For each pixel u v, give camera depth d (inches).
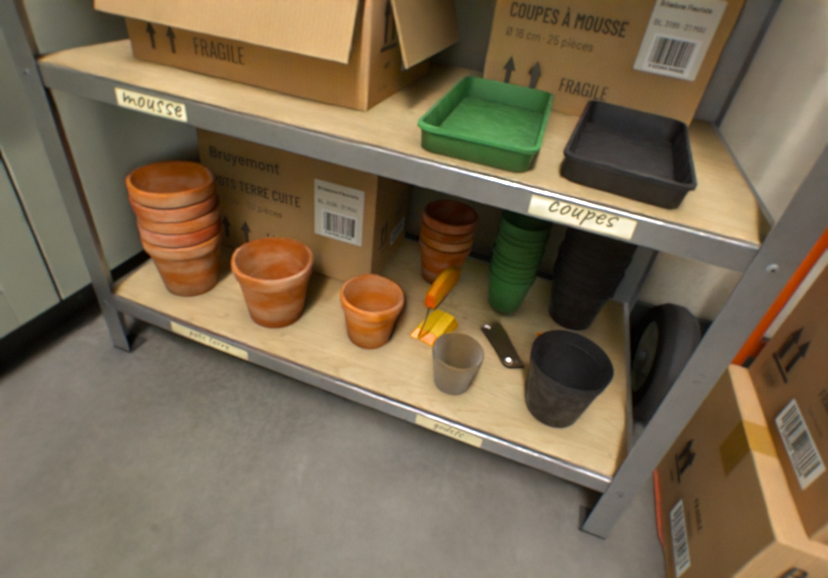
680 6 22.97
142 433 29.96
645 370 34.48
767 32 27.96
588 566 26.75
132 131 34.40
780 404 22.81
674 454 30.20
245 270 31.57
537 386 26.75
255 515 26.79
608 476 25.77
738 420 24.03
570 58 25.77
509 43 26.39
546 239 33.38
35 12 26.31
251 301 30.17
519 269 33.06
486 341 33.25
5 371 32.40
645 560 27.40
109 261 35.70
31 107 25.07
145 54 25.69
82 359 34.00
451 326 33.41
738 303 18.02
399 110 24.15
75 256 32.85
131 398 31.91
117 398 31.78
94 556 24.18
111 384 32.61
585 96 26.52
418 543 26.66
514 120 24.91
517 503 29.30
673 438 22.44
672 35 23.67
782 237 16.31
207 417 31.49
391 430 32.49
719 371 19.79
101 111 31.66
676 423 21.92
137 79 23.23
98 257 30.13
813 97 28.83
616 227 18.17
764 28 26.64
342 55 20.35
